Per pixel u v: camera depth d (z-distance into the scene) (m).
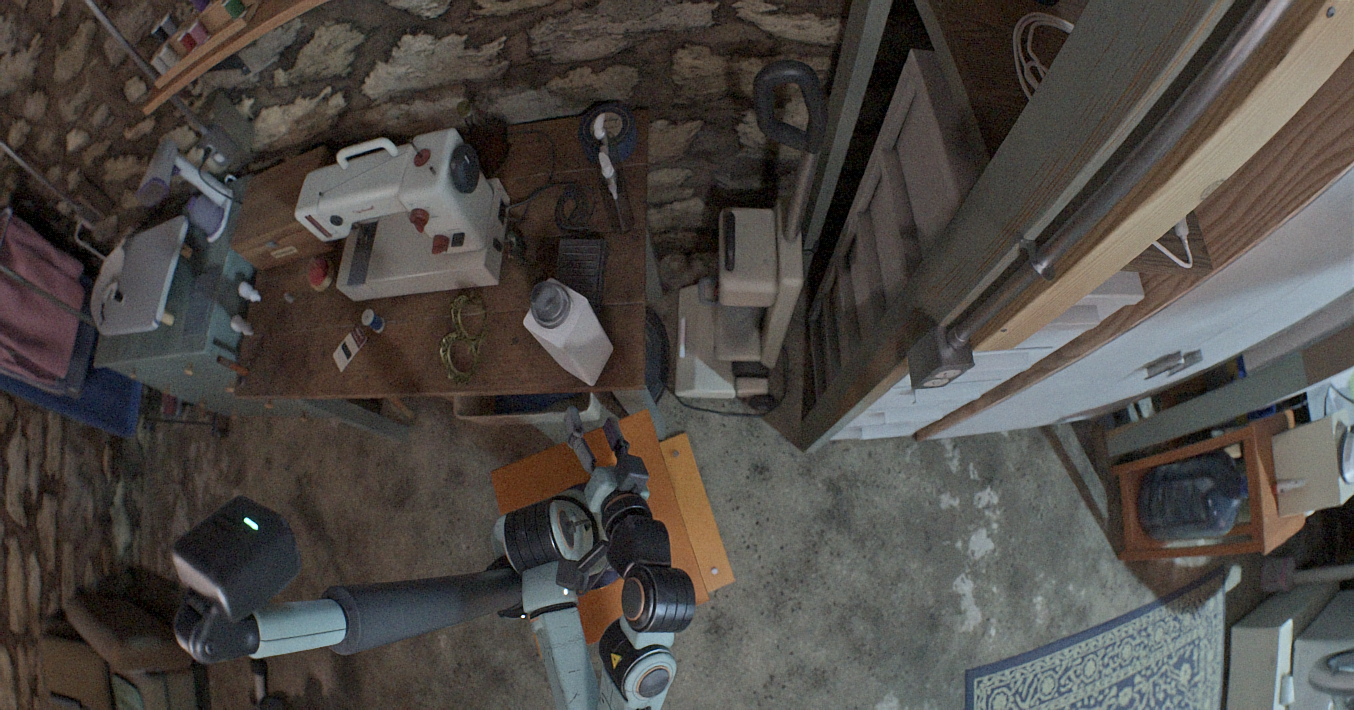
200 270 0.863
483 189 0.827
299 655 1.339
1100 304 0.575
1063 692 1.267
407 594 0.379
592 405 1.461
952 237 0.520
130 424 1.318
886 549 1.461
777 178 1.343
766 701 1.340
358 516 1.504
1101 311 0.609
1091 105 0.264
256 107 0.830
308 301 0.918
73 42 0.330
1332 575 0.867
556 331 0.671
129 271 0.772
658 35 0.905
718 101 1.098
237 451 1.568
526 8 0.789
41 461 0.771
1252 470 0.803
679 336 1.612
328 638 0.267
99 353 0.814
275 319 0.909
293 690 1.293
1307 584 1.030
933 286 0.581
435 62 0.864
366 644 0.305
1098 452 1.484
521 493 0.886
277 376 0.869
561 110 1.058
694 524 1.487
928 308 0.600
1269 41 0.113
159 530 1.440
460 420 1.602
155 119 0.691
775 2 0.838
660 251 1.723
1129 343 0.684
